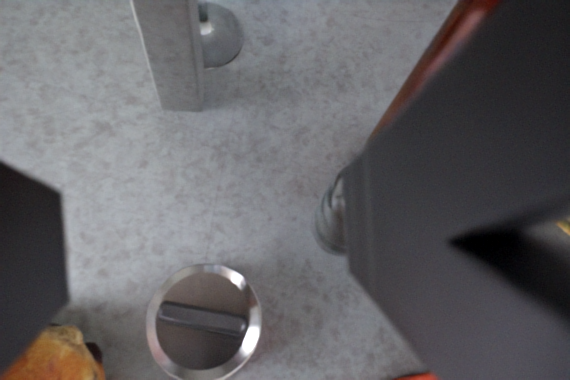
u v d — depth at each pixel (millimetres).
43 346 224
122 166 302
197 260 286
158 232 290
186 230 292
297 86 338
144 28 239
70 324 266
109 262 280
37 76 317
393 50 358
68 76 320
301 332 278
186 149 311
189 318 227
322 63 347
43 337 228
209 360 232
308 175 314
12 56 320
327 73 344
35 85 314
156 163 305
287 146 320
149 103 319
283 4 362
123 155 304
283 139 322
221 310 241
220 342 236
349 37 358
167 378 262
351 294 290
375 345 281
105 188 295
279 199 306
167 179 302
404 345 283
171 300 240
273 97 332
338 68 347
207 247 290
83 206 290
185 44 250
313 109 333
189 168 306
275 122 325
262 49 345
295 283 288
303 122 328
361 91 342
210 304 242
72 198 291
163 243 288
